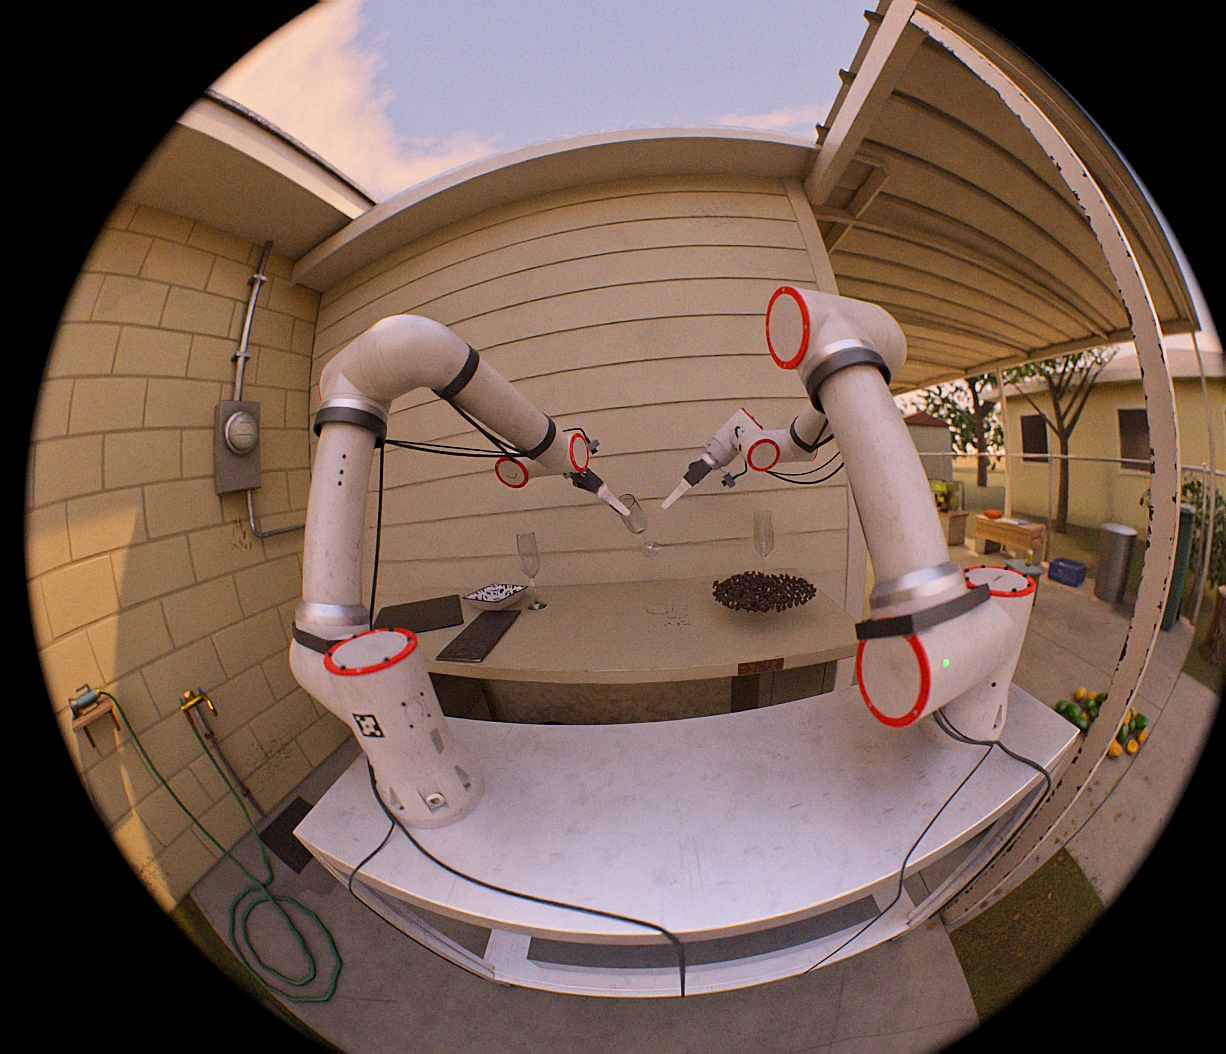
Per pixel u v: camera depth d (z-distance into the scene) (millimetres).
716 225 1000
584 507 1203
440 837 248
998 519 2691
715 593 824
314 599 316
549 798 333
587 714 1328
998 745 219
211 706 471
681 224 1011
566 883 213
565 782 362
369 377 343
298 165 387
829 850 208
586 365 1123
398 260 1093
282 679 946
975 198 562
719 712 1281
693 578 1166
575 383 1140
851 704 429
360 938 263
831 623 706
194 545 596
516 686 1335
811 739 382
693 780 353
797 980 257
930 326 2038
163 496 441
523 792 340
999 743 219
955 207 693
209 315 496
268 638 926
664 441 1144
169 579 455
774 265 1009
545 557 1240
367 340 322
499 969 291
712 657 656
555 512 1213
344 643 300
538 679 665
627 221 1022
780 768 345
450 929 433
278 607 1021
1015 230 582
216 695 562
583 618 914
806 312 342
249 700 725
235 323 656
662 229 1020
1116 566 914
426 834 247
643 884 212
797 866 201
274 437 1030
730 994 265
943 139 356
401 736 264
